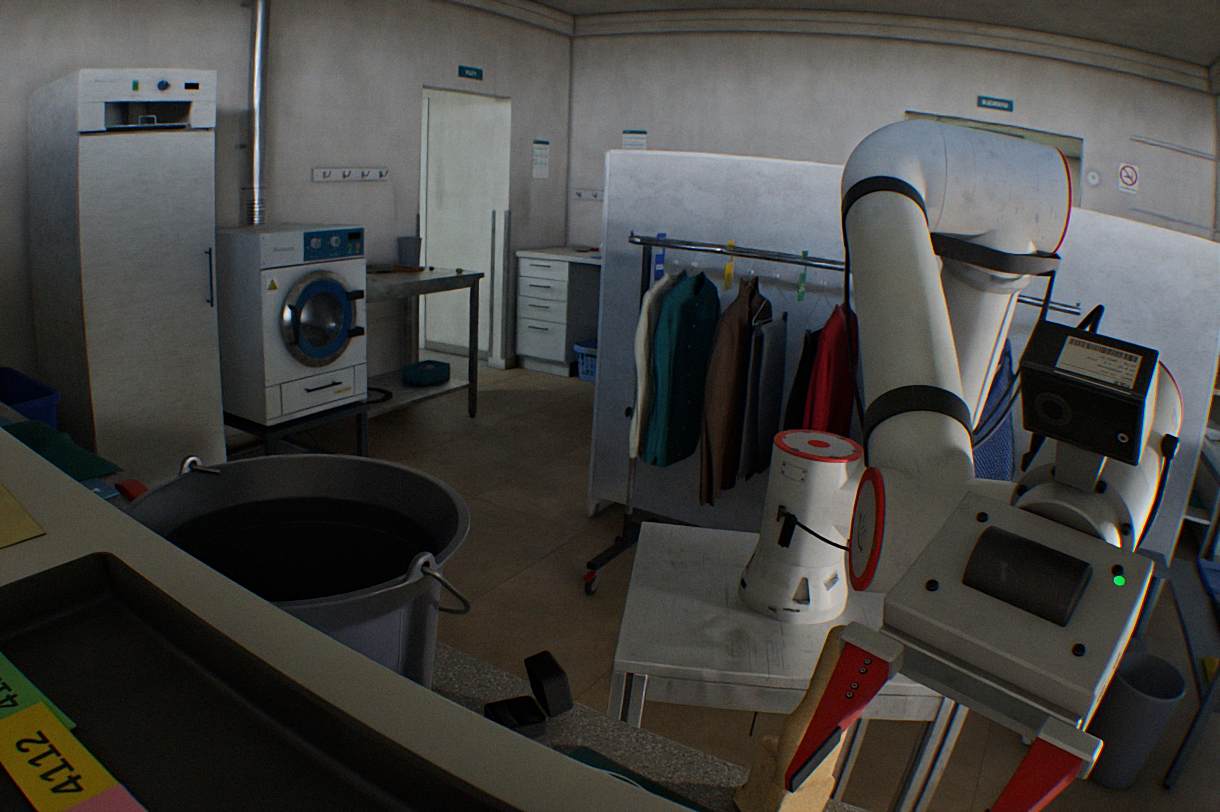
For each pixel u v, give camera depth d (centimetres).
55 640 21.4
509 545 320.6
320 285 335.1
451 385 471.7
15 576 25.4
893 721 204.4
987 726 195.7
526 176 579.4
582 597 281.2
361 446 383.7
